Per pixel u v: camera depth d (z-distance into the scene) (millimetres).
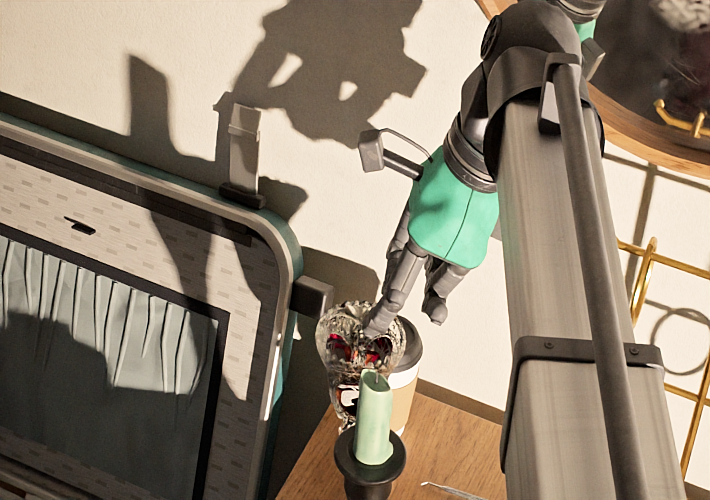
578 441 660
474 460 1306
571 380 690
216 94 1319
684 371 1251
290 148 1314
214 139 1349
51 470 1483
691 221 1169
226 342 1366
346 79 1246
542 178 829
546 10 966
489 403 1371
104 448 1449
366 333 1129
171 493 1430
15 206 1424
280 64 1269
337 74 1247
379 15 1197
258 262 1334
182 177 1375
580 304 747
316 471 1282
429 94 1216
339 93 1257
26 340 1455
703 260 1183
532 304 745
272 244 1299
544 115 858
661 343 1246
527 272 766
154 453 1427
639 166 1163
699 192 1152
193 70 1316
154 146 1387
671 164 1111
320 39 1236
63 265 1414
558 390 685
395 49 1207
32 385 1465
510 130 869
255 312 1347
